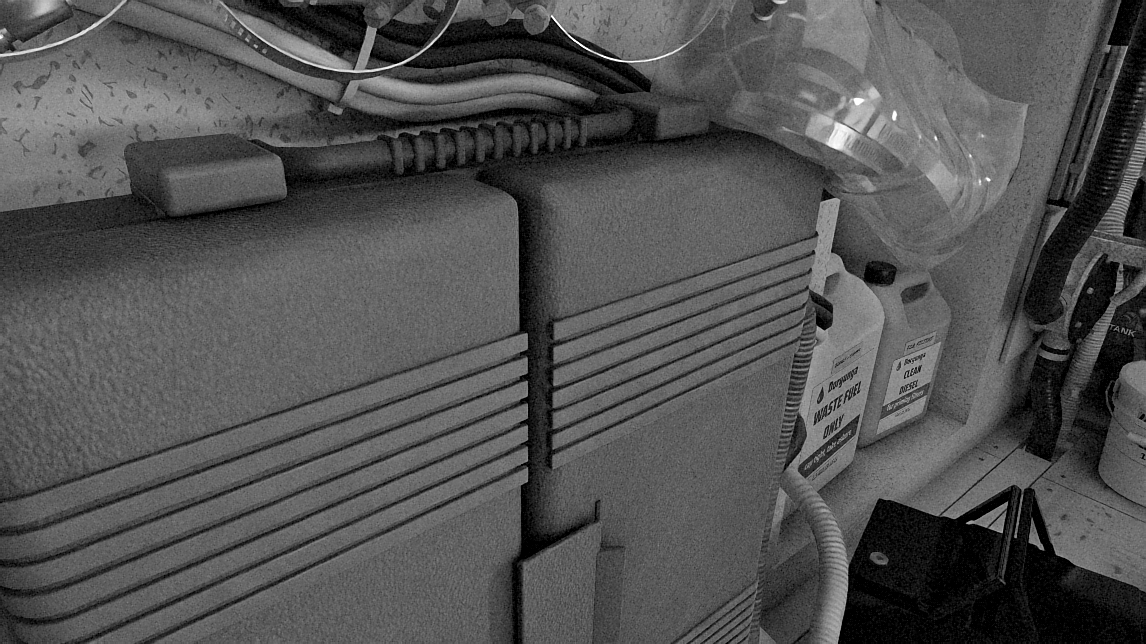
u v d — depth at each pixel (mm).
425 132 310
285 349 245
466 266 281
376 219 259
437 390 290
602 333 343
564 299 322
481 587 353
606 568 397
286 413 251
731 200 375
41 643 228
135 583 239
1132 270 1278
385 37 349
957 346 1226
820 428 966
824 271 750
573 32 447
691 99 404
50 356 201
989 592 658
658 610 475
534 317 325
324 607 294
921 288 1181
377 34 345
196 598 253
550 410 345
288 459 257
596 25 456
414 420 290
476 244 281
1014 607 705
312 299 245
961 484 1227
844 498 1061
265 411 248
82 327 204
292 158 276
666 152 367
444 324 284
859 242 1313
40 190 302
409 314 272
